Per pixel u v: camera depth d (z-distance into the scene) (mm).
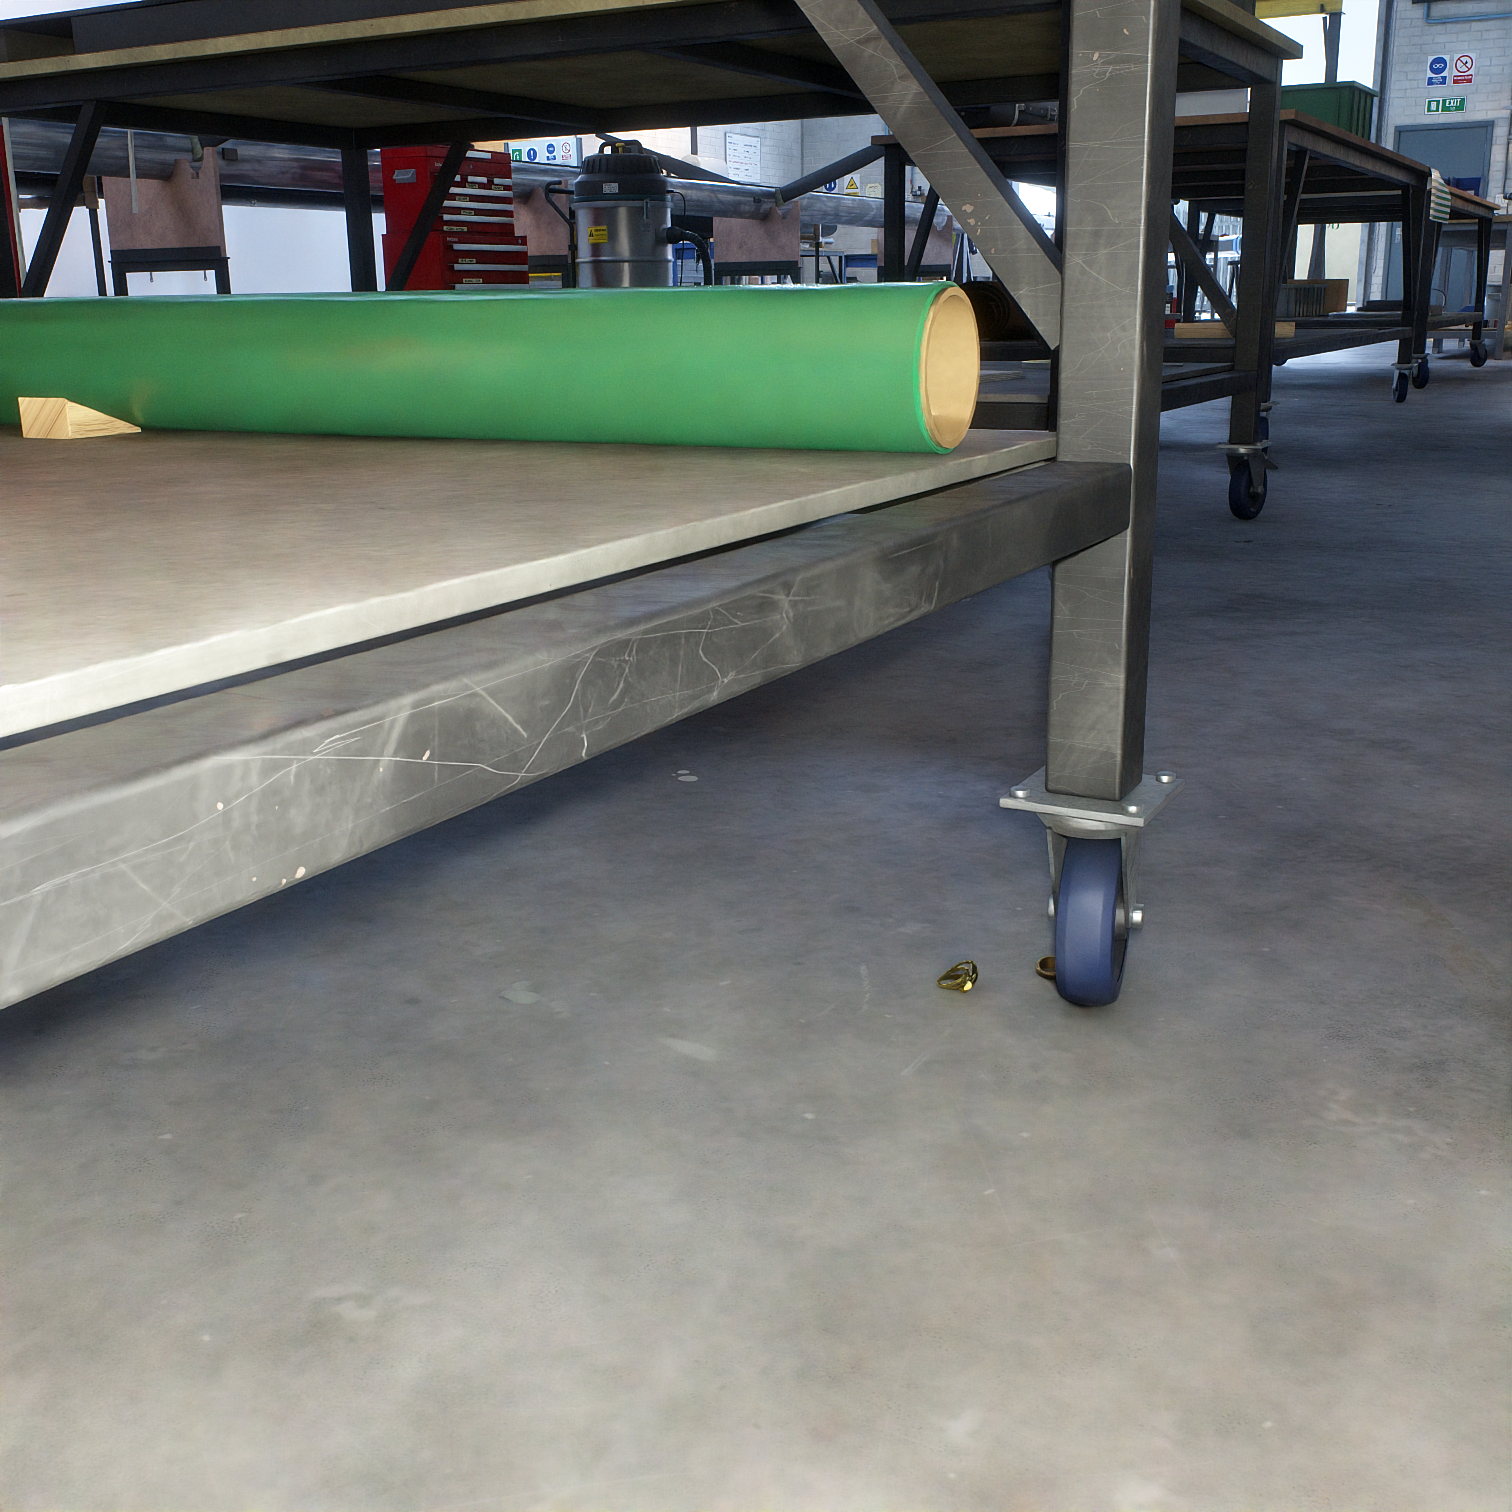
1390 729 1793
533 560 547
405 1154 929
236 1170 914
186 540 603
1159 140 922
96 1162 924
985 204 972
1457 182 9102
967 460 867
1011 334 5212
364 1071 1029
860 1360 743
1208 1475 668
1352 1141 928
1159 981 1147
